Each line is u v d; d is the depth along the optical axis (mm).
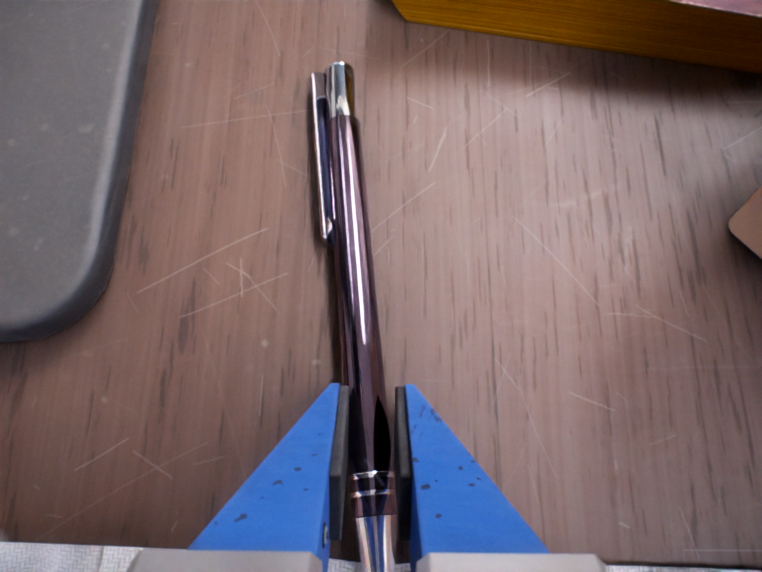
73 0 174
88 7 173
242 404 147
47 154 156
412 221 163
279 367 150
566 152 169
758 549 133
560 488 139
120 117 161
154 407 148
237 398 148
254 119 175
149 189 168
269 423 146
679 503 137
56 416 148
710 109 172
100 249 149
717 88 174
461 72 179
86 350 153
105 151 157
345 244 150
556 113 173
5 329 142
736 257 157
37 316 143
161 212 166
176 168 170
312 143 172
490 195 165
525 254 159
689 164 166
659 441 142
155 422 146
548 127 171
